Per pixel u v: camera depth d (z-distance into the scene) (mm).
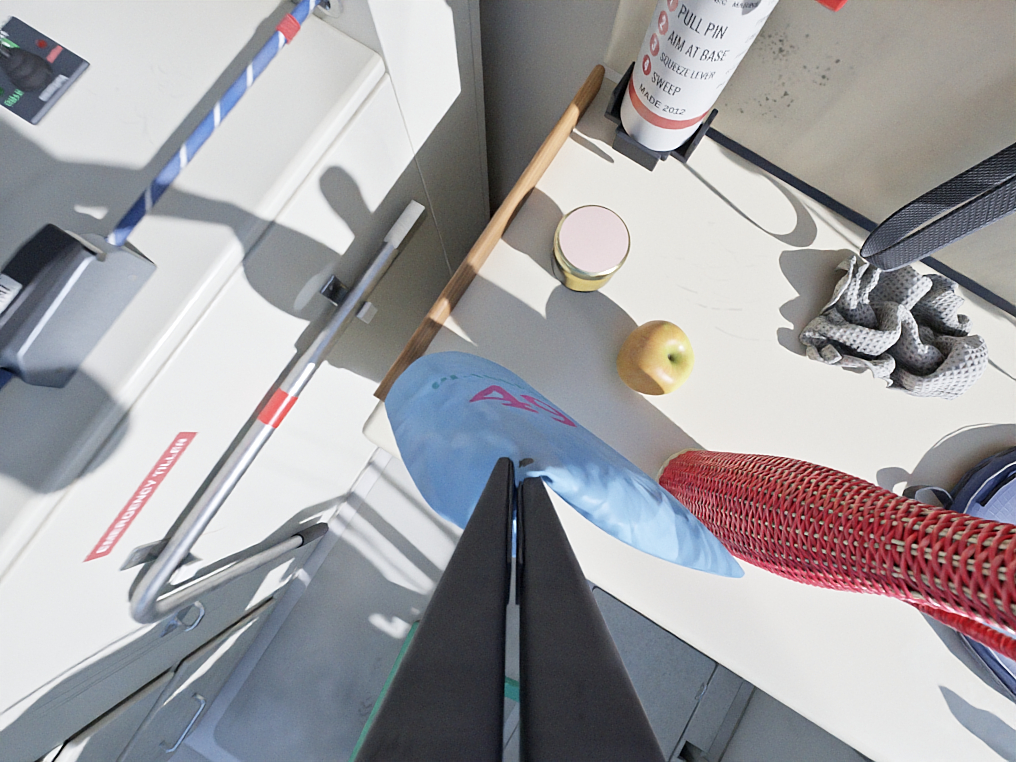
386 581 1201
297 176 386
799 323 442
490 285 434
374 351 784
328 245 483
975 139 343
